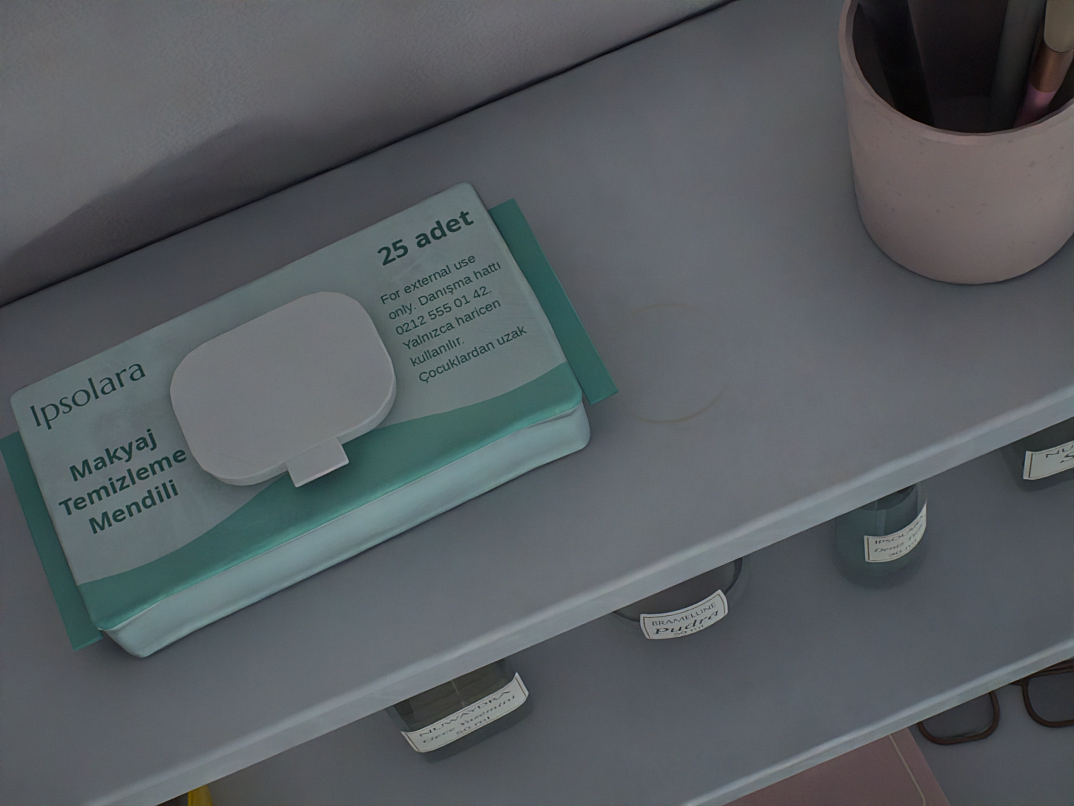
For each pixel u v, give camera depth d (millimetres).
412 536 662
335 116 709
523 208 709
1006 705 1304
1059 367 651
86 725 653
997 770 1287
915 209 631
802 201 692
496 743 910
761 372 667
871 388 658
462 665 653
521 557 653
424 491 643
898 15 602
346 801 909
